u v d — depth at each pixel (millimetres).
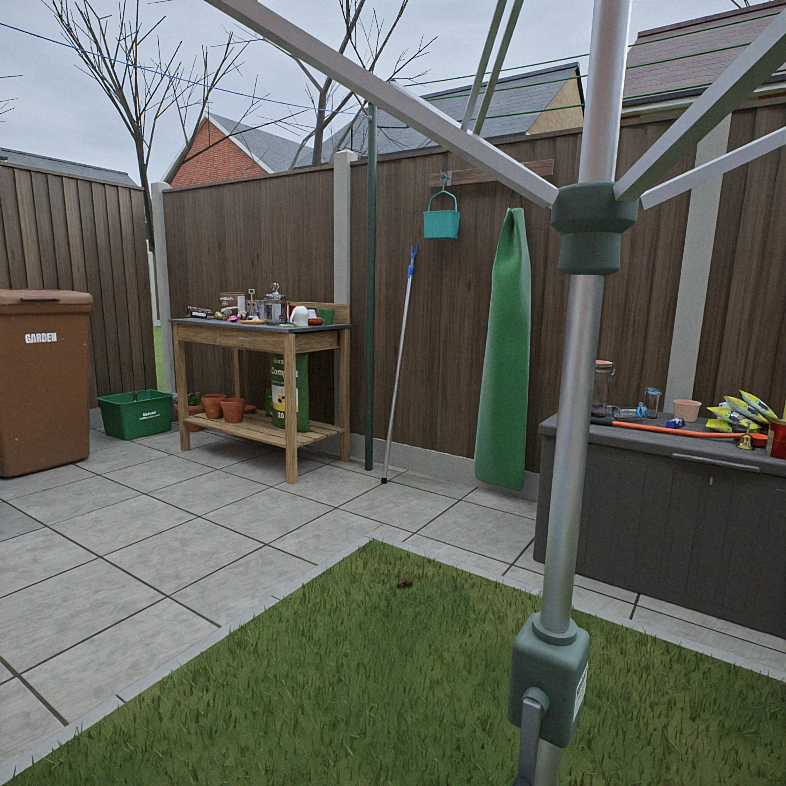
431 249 2783
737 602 1687
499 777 1148
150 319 4104
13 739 1220
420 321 2896
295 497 2654
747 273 2031
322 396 3408
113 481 2822
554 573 649
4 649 1517
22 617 1663
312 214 3217
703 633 1653
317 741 1230
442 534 2285
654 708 1349
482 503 2626
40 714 1292
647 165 471
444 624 1648
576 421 605
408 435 3070
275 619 1677
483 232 2607
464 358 2779
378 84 495
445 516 2468
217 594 1807
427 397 2945
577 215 543
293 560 2043
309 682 1413
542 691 644
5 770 1141
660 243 2176
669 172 2119
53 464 2966
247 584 1872
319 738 1238
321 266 3240
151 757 1179
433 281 2809
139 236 3939
